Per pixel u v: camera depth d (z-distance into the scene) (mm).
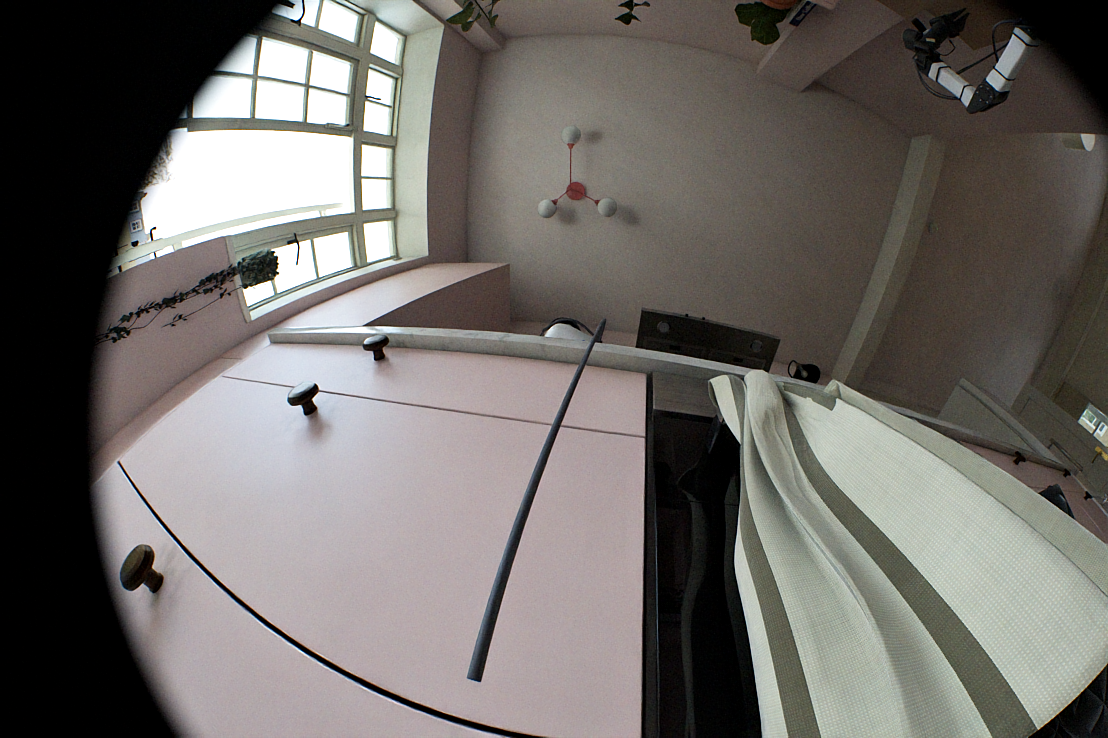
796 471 164
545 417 298
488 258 1953
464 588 151
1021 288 1672
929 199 1318
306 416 221
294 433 198
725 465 279
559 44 1007
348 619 109
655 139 1486
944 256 1721
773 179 1609
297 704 58
